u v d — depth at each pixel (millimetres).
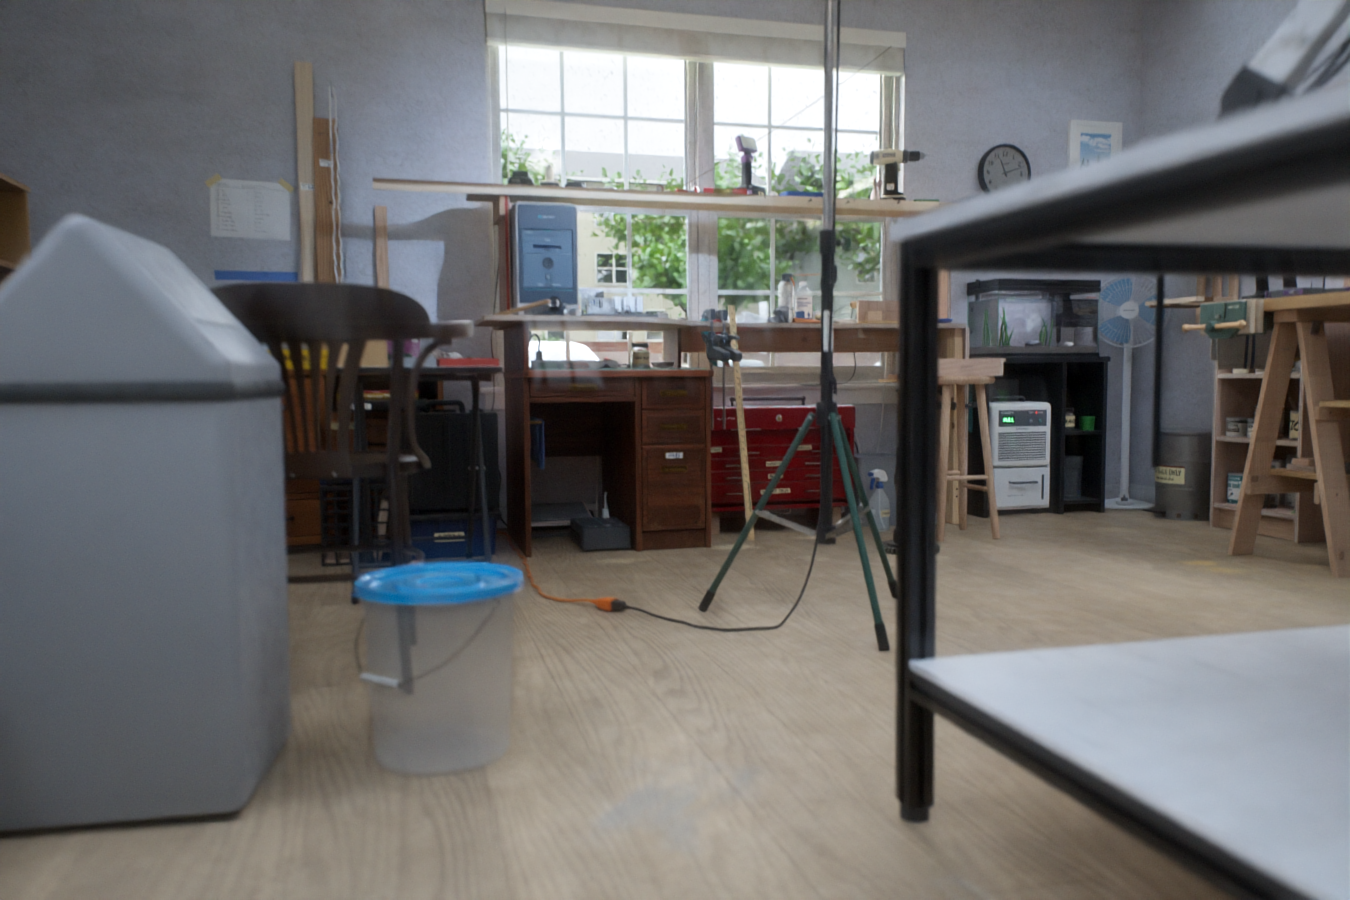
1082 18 4845
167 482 1429
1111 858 1349
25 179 3759
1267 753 1085
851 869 1318
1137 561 3447
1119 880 1291
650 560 3509
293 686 2113
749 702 1984
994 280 4511
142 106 3841
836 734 1807
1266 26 4253
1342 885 811
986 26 4719
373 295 1979
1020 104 4791
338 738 1807
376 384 4003
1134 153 964
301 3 3959
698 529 3760
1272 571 3270
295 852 1379
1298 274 1562
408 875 1312
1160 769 1041
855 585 3074
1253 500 3507
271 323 1939
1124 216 993
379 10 4033
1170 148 921
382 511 3497
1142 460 4989
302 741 1795
